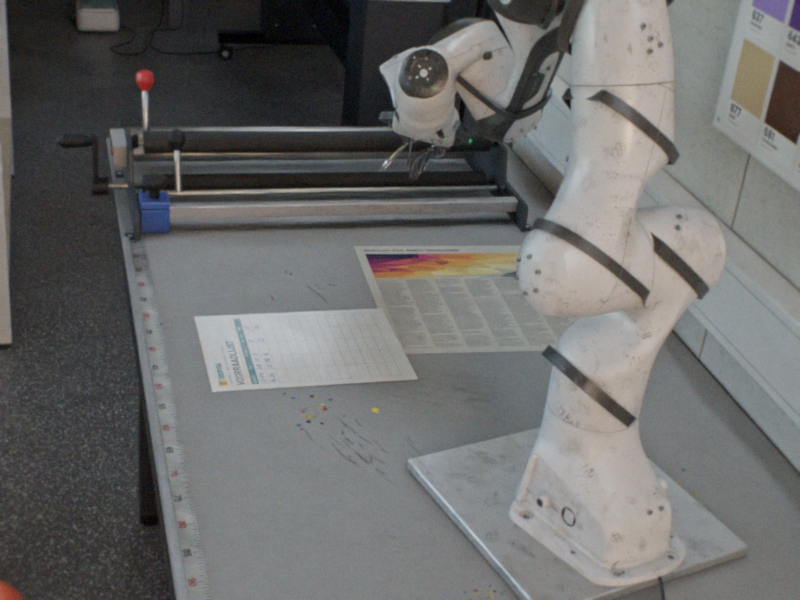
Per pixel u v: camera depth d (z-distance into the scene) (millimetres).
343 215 2256
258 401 1691
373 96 4153
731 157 1805
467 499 1517
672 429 1726
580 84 1311
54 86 5338
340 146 2265
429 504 1525
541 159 2497
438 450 1628
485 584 1404
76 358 3431
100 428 3149
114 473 2991
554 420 1446
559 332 1941
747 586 1444
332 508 1500
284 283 2002
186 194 2178
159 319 1862
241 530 1448
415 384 1767
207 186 2238
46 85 5340
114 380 3351
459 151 2340
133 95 5330
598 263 1298
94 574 2673
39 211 4233
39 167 4561
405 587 1387
